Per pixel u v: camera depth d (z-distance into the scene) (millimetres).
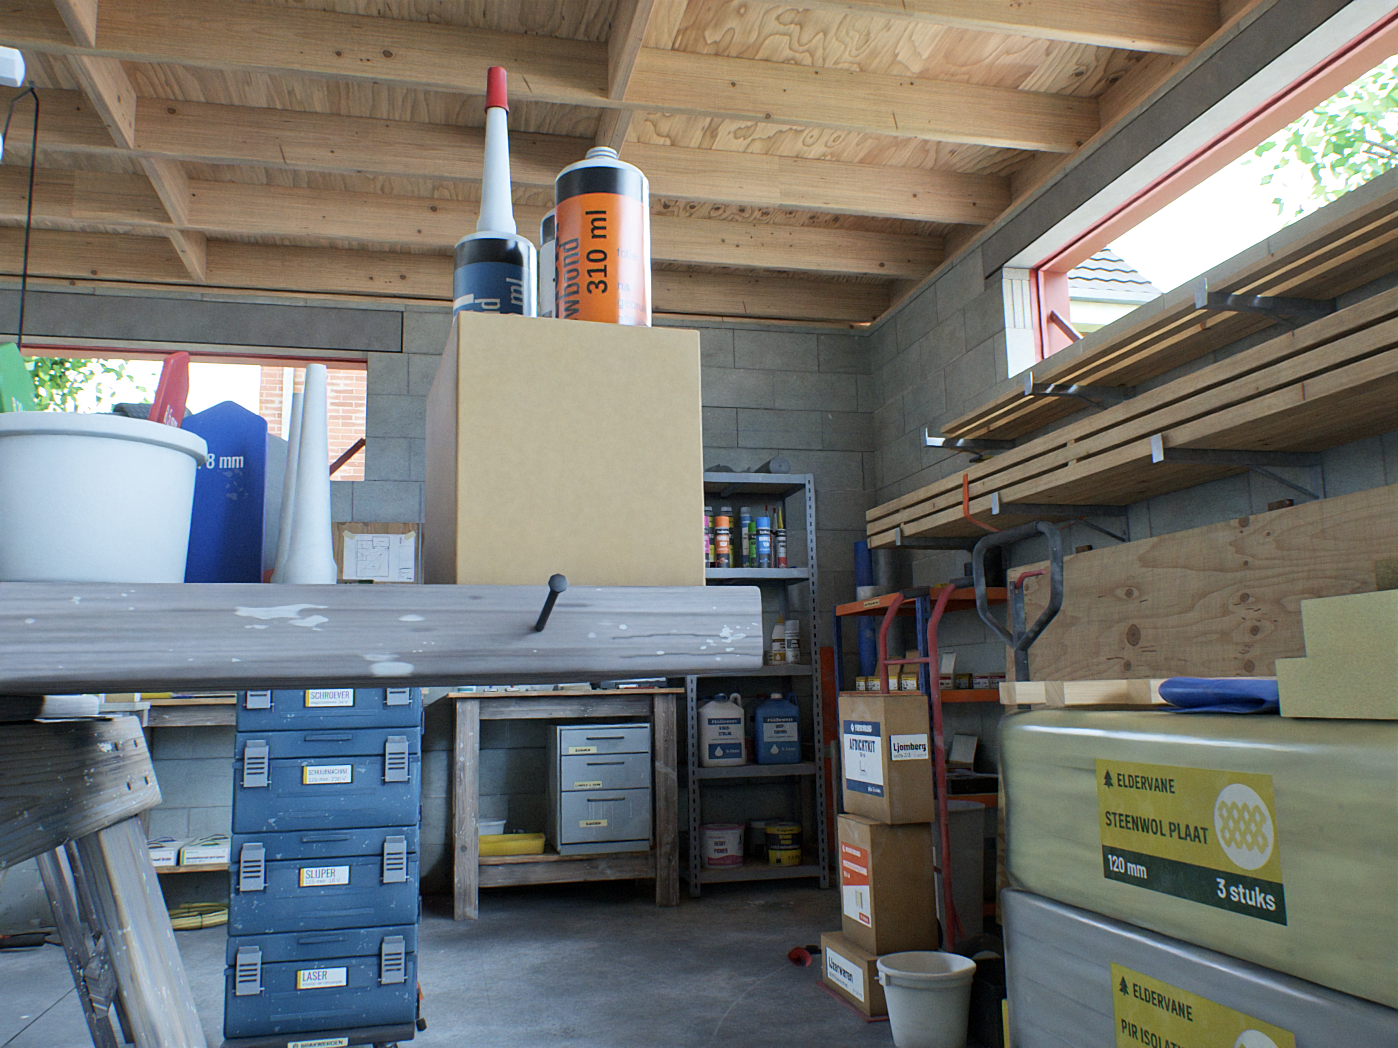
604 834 4399
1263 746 1557
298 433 570
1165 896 1753
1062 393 3429
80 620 445
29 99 3663
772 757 4811
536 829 4920
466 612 487
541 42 3445
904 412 5219
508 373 523
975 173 4450
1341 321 2160
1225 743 1631
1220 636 2895
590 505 525
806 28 3445
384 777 2514
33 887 4357
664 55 3534
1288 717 1563
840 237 4955
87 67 3228
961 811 3513
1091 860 1947
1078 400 3635
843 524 5472
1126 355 3143
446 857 4816
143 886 1103
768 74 3609
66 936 2411
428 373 5119
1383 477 2578
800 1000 3056
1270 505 2889
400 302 5144
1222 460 2690
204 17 3217
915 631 5066
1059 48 3584
